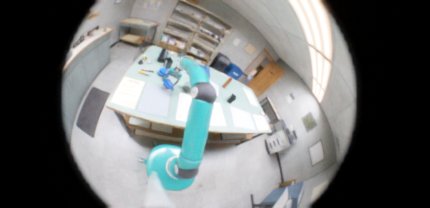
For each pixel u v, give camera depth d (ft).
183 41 8.734
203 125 1.067
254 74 24.761
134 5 3.687
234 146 6.166
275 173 6.114
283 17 2.292
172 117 2.097
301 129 6.545
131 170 2.134
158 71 2.732
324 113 4.131
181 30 7.811
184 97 2.692
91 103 2.072
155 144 3.065
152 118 1.788
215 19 7.271
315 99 5.595
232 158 5.388
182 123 2.149
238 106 4.040
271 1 1.785
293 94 8.564
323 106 4.026
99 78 3.012
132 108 1.606
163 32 7.529
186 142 1.058
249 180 4.607
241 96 4.862
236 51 10.479
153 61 2.876
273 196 3.148
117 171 1.601
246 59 11.459
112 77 3.842
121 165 1.950
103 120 2.409
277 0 1.417
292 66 8.120
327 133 3.070
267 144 8.065
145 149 3.213
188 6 5.812
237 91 4.965
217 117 2.913
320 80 2.946
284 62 10.246
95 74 2.593
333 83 1.421
